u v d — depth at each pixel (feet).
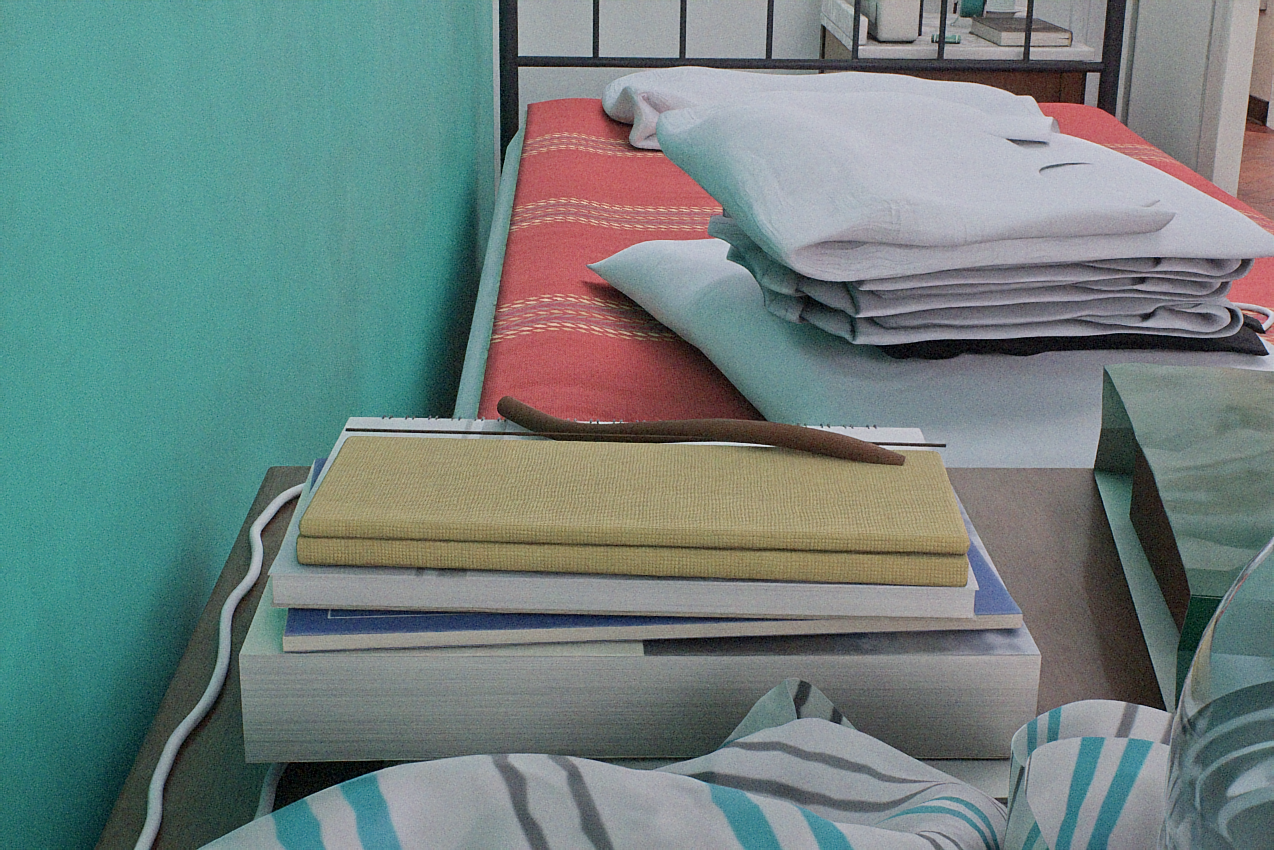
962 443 4.044
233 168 2.872
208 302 2.680
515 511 1.806
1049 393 4.331
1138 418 2.394
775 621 1.794
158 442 2.363
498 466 1.925
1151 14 10.857
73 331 1.962
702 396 4.988
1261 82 20.178
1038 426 4.152
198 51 2.604
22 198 1.780
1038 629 2.211
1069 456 4.048
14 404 1.757
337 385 4.128
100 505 2.076
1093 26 11.694
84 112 2.003
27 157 1.796
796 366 4.469
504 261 6.431
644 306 5.561
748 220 4.133
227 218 2.824
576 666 1.767
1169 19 10.396
